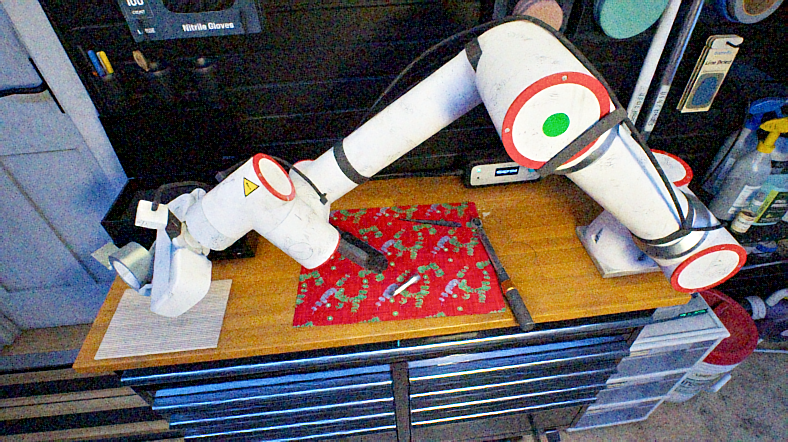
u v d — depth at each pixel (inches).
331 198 27.29
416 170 44.42
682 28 33.76
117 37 31.90
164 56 33.55
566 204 40.26
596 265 34.27
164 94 33.12
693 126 44.80
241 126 34.74
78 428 54.16
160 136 34.42
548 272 34.09
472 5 33.61
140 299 32.54
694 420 60.14
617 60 39.02
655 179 21.31
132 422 54.71
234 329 30.64
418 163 43.82
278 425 40.61
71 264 56.20
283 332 30.40
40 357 61.08
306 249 24.42
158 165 35.92
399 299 32.28
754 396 62.41
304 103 37.68
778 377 64.49
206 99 33.92
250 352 29.70
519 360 37.77
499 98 17.62
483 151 40.94
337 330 30.46
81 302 61.70
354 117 39.26
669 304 32.33
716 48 36.11
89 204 50.49
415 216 39.23
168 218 22.35
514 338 33.61
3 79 39.24
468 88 22.67
